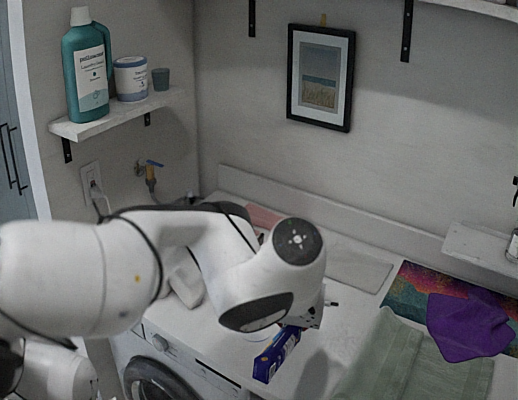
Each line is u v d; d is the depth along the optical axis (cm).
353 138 126.7
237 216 63.9
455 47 100.0
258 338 100.9
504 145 100.7
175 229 56.4
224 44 141.2
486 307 104.6
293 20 124.0
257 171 152.2
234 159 156.4
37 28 95.8
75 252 38.1
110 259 40.8
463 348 93.2
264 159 148.6
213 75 148.4
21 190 154.3
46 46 99.8
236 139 152.6
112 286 40.1
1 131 148.9
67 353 63.7
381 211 129.5
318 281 60.8
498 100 97.8
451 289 114.0
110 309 40.1
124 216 49.2
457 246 102.0
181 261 124.5
